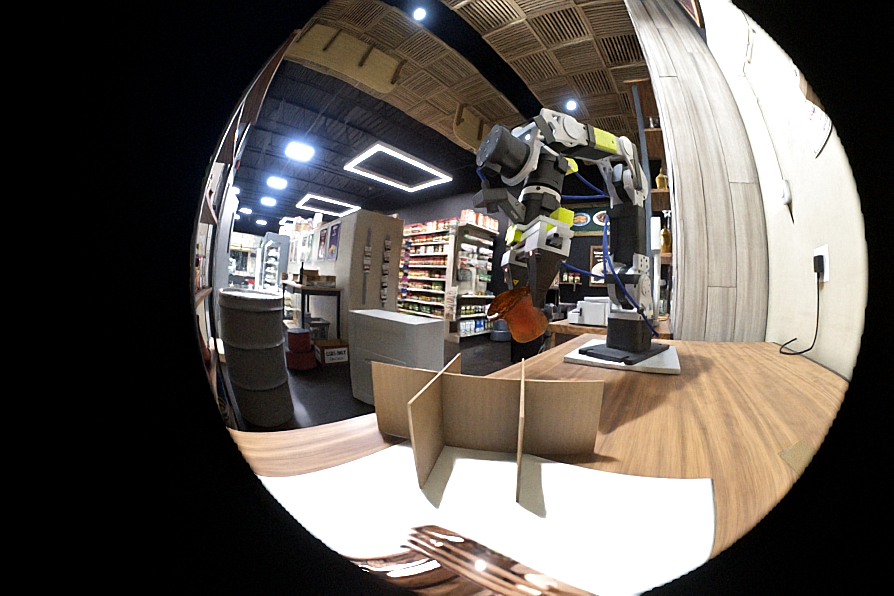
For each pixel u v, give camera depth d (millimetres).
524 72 2457
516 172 340
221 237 1573
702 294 832
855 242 152
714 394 289
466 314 4706
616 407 287
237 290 1068
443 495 124
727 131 782
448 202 6448
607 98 2782
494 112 3294
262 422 803
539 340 3335
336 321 2762
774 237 640
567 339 1063
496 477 154
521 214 349
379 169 6544
